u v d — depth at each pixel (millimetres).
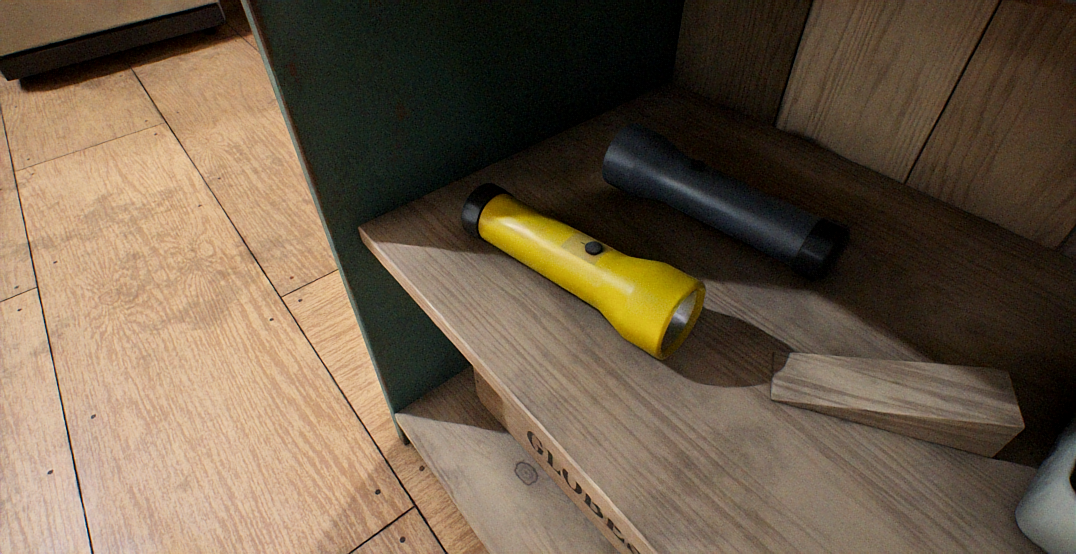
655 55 628
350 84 424
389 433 753
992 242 450
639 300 354
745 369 372
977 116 443
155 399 807
